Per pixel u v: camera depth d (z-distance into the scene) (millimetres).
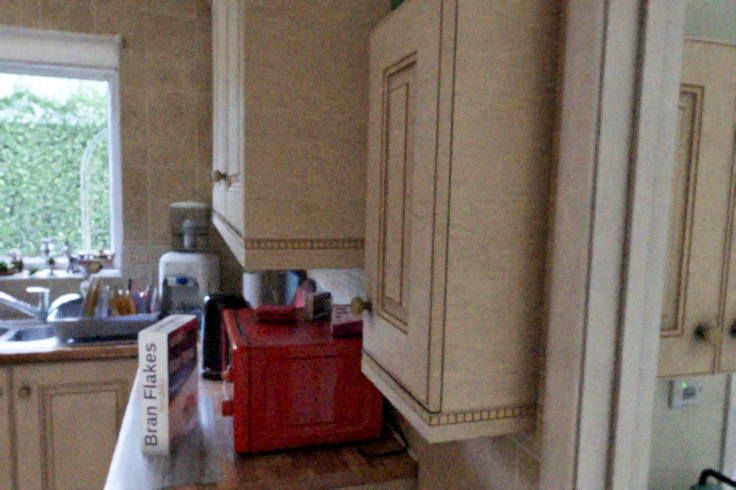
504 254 826
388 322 981
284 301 2722
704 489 1332
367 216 1092
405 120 899
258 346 1312
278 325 1529
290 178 1150
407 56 886
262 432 1331
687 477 1419
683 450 1405
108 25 2605
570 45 764
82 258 2733
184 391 1409
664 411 1372
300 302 2427
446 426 829
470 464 1085
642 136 739
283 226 1156
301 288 2444
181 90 2729
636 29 732
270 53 1111
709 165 1025
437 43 778
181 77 2722
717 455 1442
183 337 1393
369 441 1432
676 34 752
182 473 1245
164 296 2634
